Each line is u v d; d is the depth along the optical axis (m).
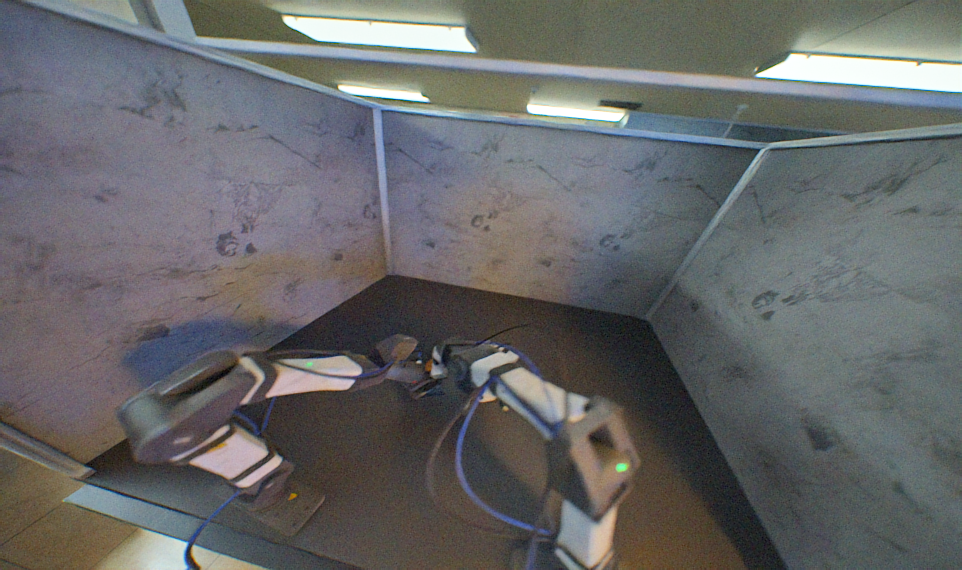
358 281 1.225
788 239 0.699
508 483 0.582
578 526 0.352
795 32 1.297
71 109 0.406
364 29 1.734
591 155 0.967
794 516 0.515
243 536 0.464
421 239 1.308
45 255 0.421
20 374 0.431
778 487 0.556
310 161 0.817
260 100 0.642
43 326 0.438
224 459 0.381
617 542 0.510
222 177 0.614
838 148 0.641
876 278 0.500
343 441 0.625
